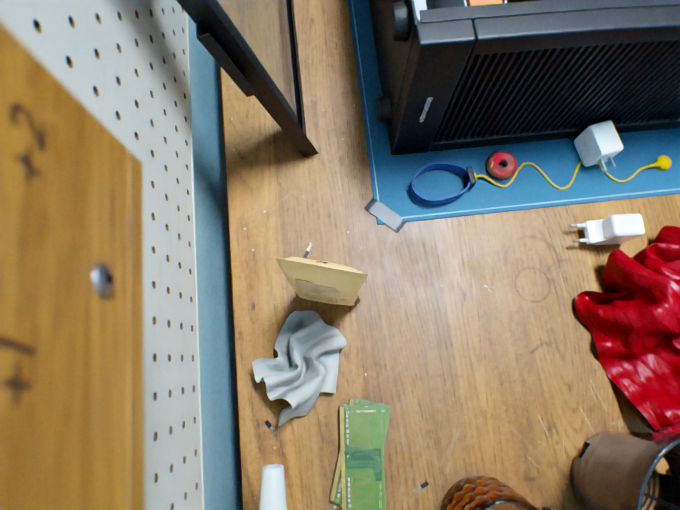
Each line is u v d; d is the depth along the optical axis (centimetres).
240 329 49.9
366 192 53.9
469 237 52.8
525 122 50.7
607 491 38.6
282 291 51.0
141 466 12.2
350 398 47.7
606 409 48.5
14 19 18.1
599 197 54.0
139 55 31.6
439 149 54.5
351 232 52.7
